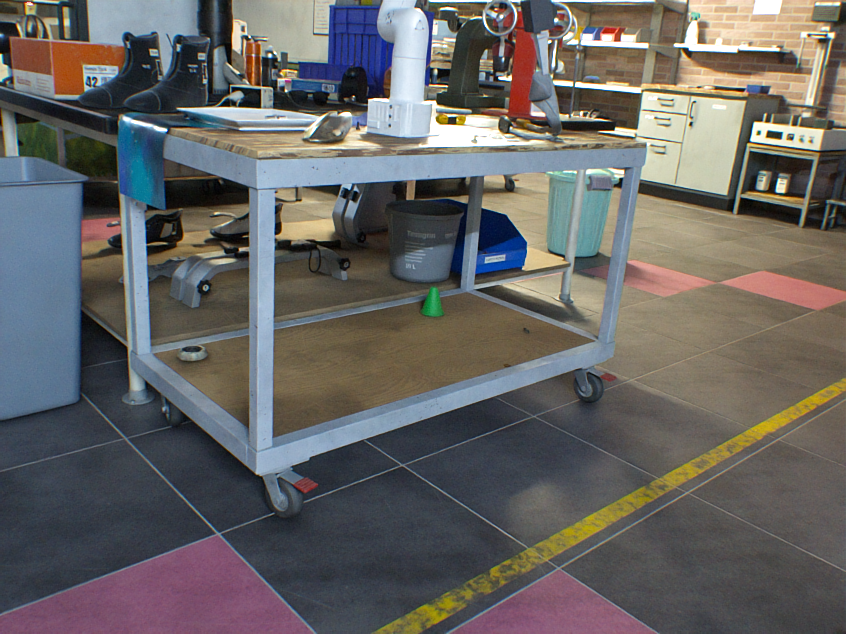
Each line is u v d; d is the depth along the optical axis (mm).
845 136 5635
